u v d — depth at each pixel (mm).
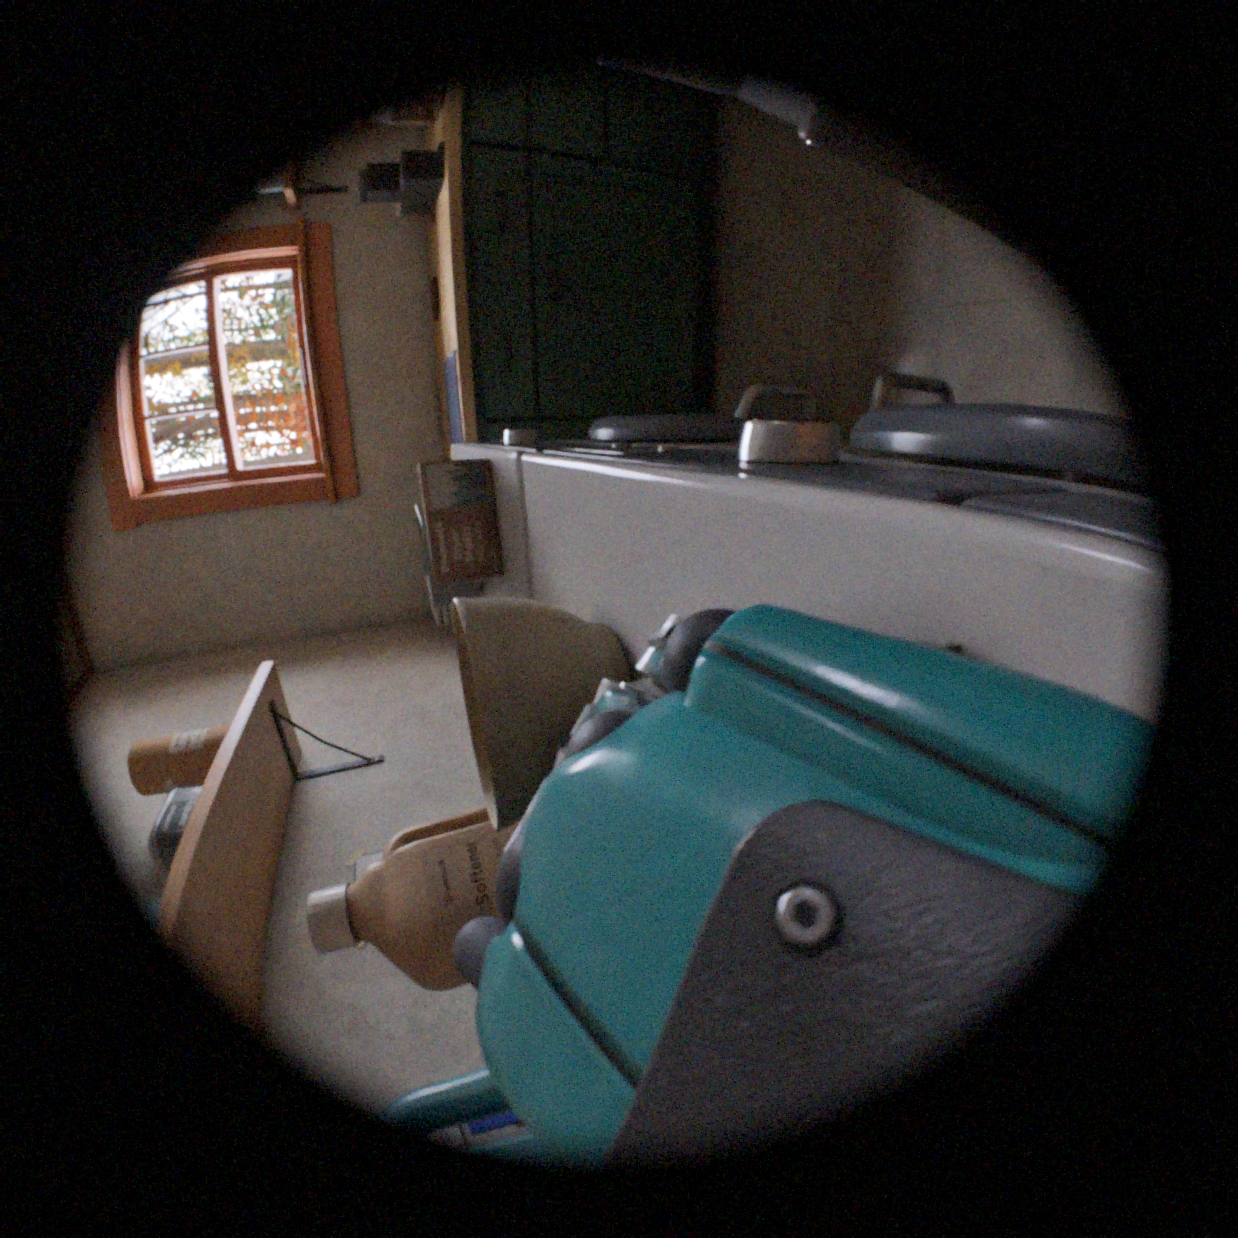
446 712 1408
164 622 1688
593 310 1422
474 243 1226
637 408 1573
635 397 1558
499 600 324
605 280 1398
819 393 1301
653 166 1329
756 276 1423
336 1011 619
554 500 438
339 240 1536
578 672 298
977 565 117
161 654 1714
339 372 1675
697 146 1371
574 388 1478
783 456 253
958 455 331
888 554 141
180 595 1688
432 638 1919
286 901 795
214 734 944
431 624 2060
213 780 708
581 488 370
